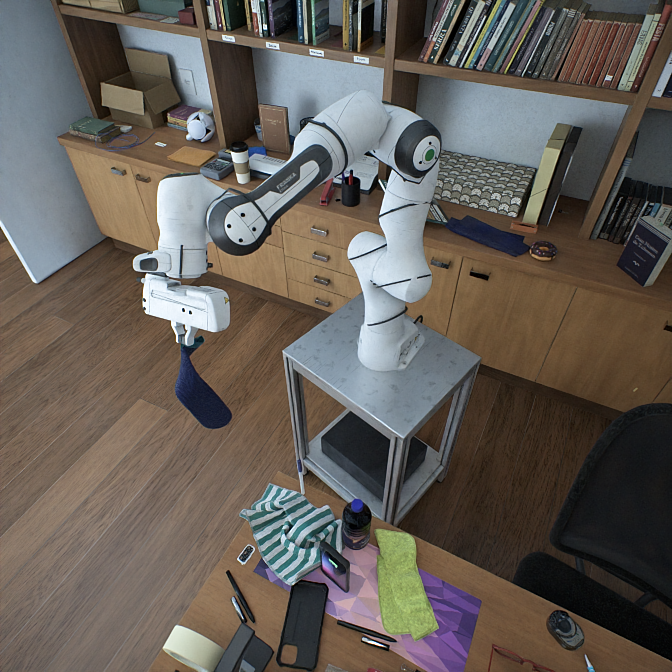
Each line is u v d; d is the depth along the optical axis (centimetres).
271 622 99.1
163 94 262.7
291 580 102.7
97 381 238.8
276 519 111.2
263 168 224.1
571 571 131.8
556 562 133.4
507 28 161.4
